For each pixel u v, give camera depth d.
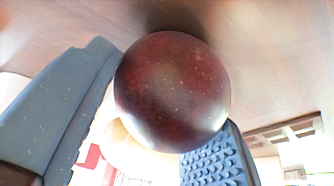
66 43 0.085
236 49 0.074
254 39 0.067
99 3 0.062
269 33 0.062
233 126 0.067
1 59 0.105
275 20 0.057
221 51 0.076
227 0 0.055
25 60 0.103
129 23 0.070
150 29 0.072
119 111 0.051
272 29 0.060
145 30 0.072
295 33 0.059
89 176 3.671
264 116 0.124
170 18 0.065
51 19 0.071
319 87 0.083
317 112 0.106
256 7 0.054
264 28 0.061
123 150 0.126
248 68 0.083
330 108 0.099
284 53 0.069
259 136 0.153
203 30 0.068
